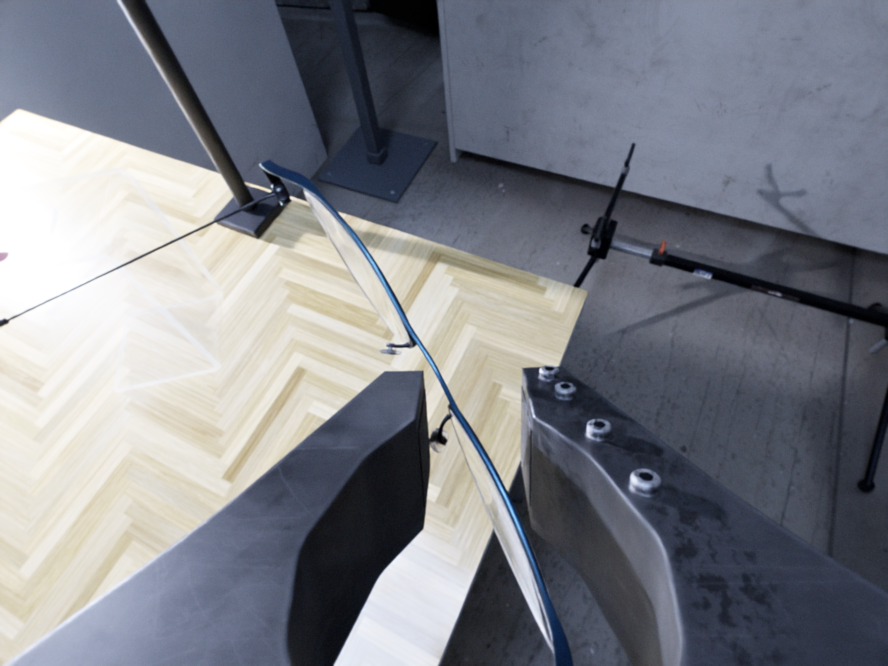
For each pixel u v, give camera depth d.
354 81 1.431
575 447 0.082
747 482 1.073
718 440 1.123
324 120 1.834
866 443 1.095
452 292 0.504
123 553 0.398
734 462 1.096
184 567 0.062
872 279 1.307
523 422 0.106
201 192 0.611
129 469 0.434
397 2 1.981
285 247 0.553
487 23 1.234
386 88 1.906
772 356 1.218
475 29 1.259
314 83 1.960
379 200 1.599
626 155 1.363
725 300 1.309
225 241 0.565
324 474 0.078
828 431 1.115
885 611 0.052
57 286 0.550
